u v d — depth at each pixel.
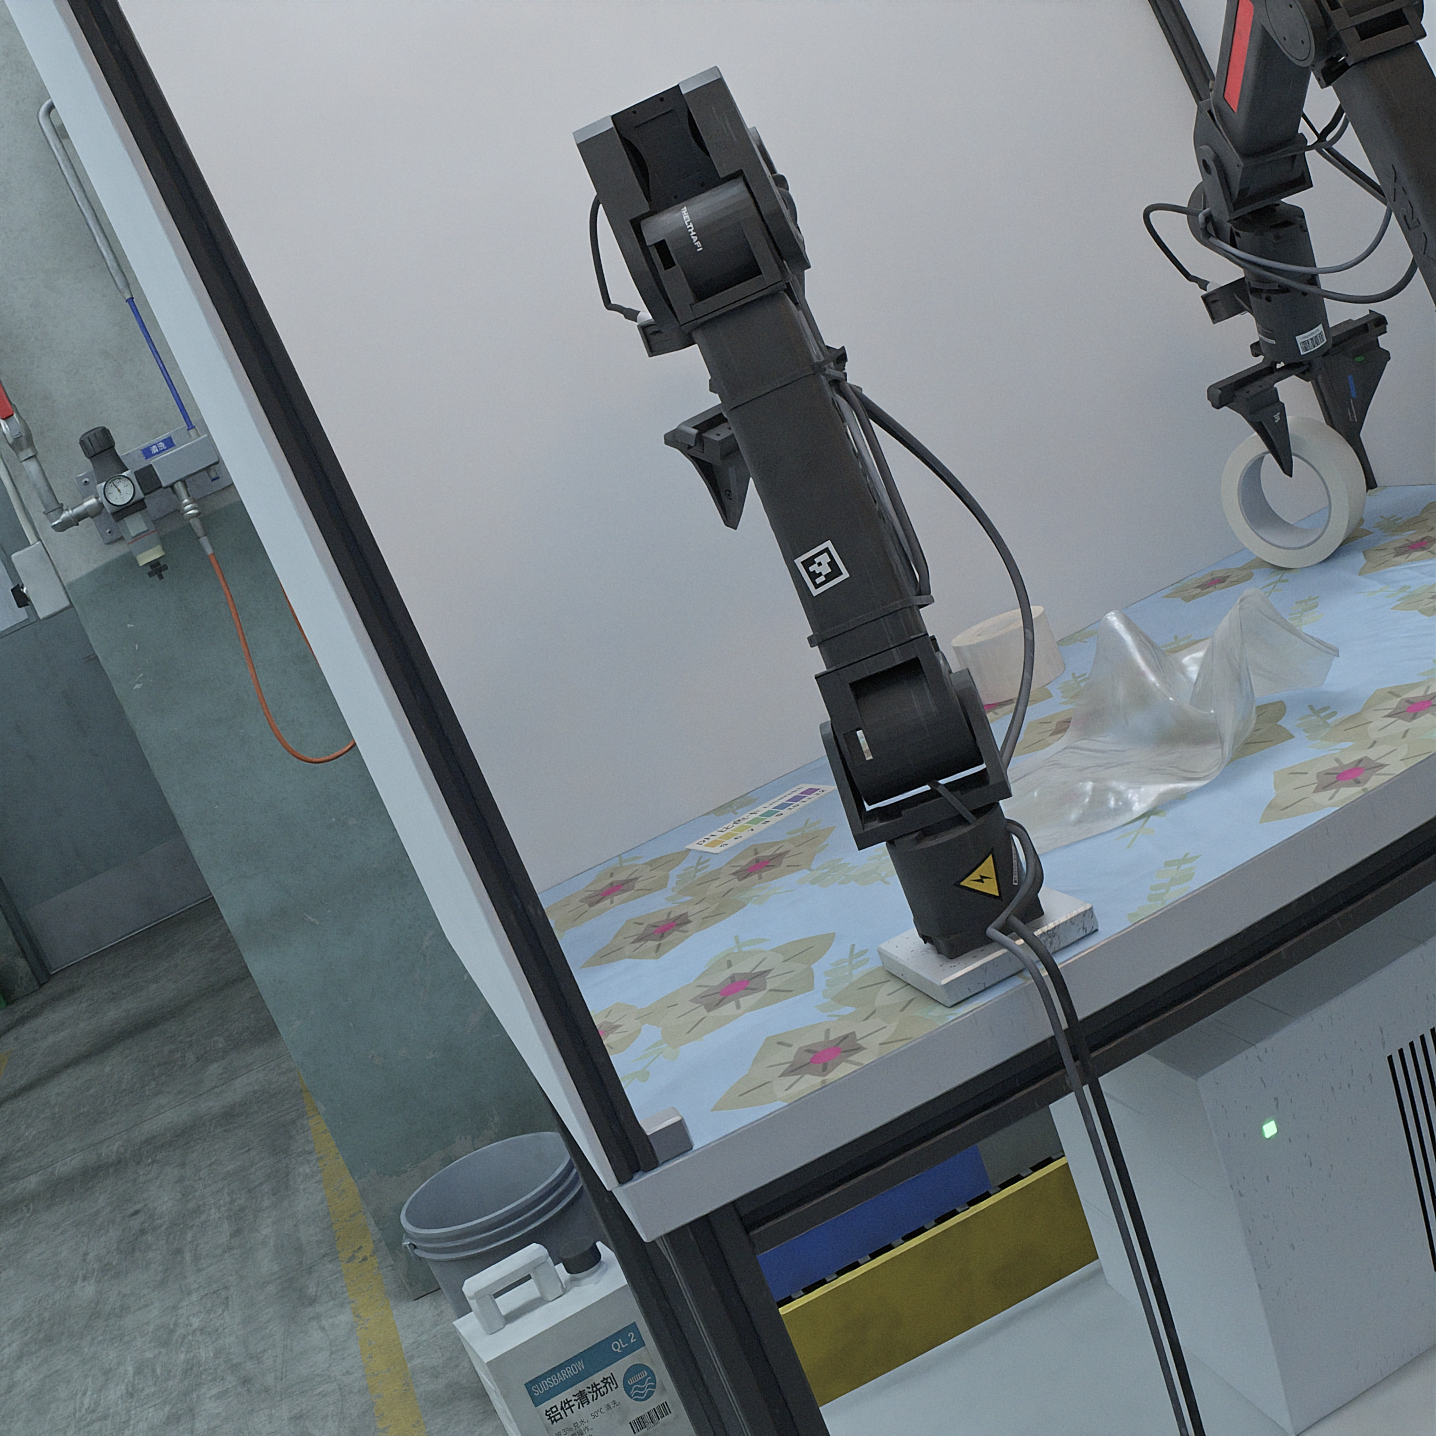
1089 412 1.377
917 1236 1.863
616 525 1.367
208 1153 3.755
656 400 1.354
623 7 1.302
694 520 1.371
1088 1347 1.333
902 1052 0.815
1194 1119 1.078
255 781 2.464
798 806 1.295
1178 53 1.324
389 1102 2.548
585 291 1.337
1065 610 1.402
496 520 1.361
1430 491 1.285
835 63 1.318
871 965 0.930
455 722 0.777
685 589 1.379
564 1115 0.889
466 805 0.787
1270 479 1.396
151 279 1.077
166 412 2.378
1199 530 1.398
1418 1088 1.063
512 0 1.296
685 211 0.861
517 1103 2.564
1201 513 1.396
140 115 0.726
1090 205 1.349
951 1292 1.801
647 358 1.348
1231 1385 1.191
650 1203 0.818
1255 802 0.876
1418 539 1.176
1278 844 0.813
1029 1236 1.800
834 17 1.312
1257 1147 1.059
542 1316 1.877
